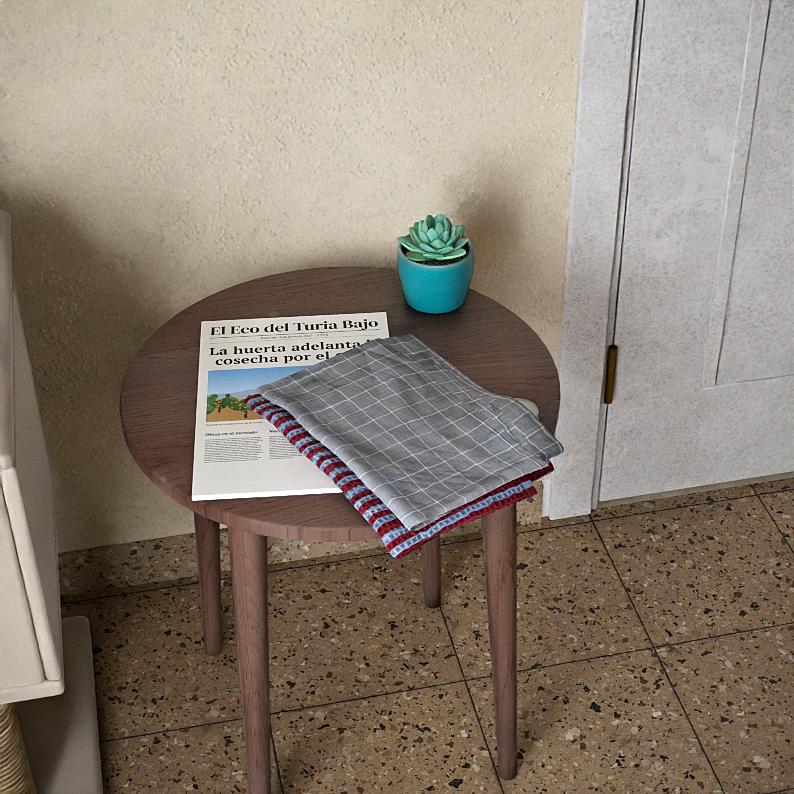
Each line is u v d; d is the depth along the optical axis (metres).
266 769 1.592
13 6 1.500
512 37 1.640
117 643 1.902
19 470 1.242
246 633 1.472
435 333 1.577
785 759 1.737
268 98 1.622
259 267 1.747
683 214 1.836
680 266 1.883
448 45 1.630
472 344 1.559
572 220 1.790
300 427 1.423
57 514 1.900
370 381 1.477
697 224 1.850
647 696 1.819
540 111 1.703
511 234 1.795
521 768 1.732
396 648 1.890
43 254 1.675
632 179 1.790
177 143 1.630
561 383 1.937
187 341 1.570
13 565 1.276
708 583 1.977
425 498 1.339
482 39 1.634
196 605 1.956
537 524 2.077
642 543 2.043
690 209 1.834
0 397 1.254
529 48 1.653
